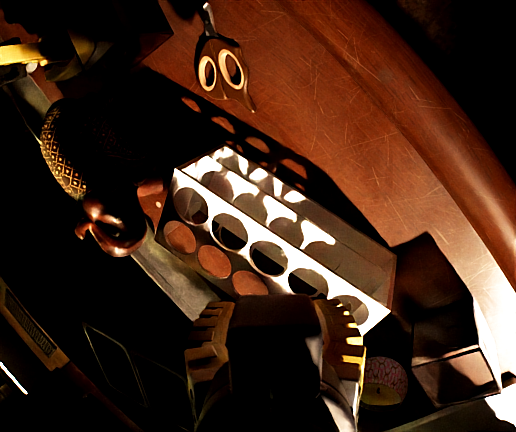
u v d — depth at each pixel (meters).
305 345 0.072
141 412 1.562
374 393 0.390
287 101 0.316
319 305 0.170
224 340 0.139
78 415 1.792
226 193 0.388
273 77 0.311
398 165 0.295
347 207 0.337
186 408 1.401
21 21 0.426
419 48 1.075
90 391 1.574
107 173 0.316
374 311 0.268
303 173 0.342
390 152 0.294
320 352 0.073
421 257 0.322
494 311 0.307
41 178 1.934
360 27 0.239
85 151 0.309
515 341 0.308
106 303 1.857
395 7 1.044
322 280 0.335
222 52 0.311
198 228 0.313
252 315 0.081
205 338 0.137
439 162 0.260
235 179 0.328
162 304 1.416
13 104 0.537
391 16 1.065
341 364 0.112
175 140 0.394
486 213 0.254
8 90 0.543
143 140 0.373
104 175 0.315
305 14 0.255
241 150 0.361
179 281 0.549
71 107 0.317
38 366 1.797
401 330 0.371
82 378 1.521
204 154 0.331
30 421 1.585
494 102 1.029
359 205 0.330
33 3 0.400
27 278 2.062
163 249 0.531
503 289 0.293
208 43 0.313
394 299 0.357
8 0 0.420
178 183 0.300
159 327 1.396
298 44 0.286
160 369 1.374
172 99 0.371
